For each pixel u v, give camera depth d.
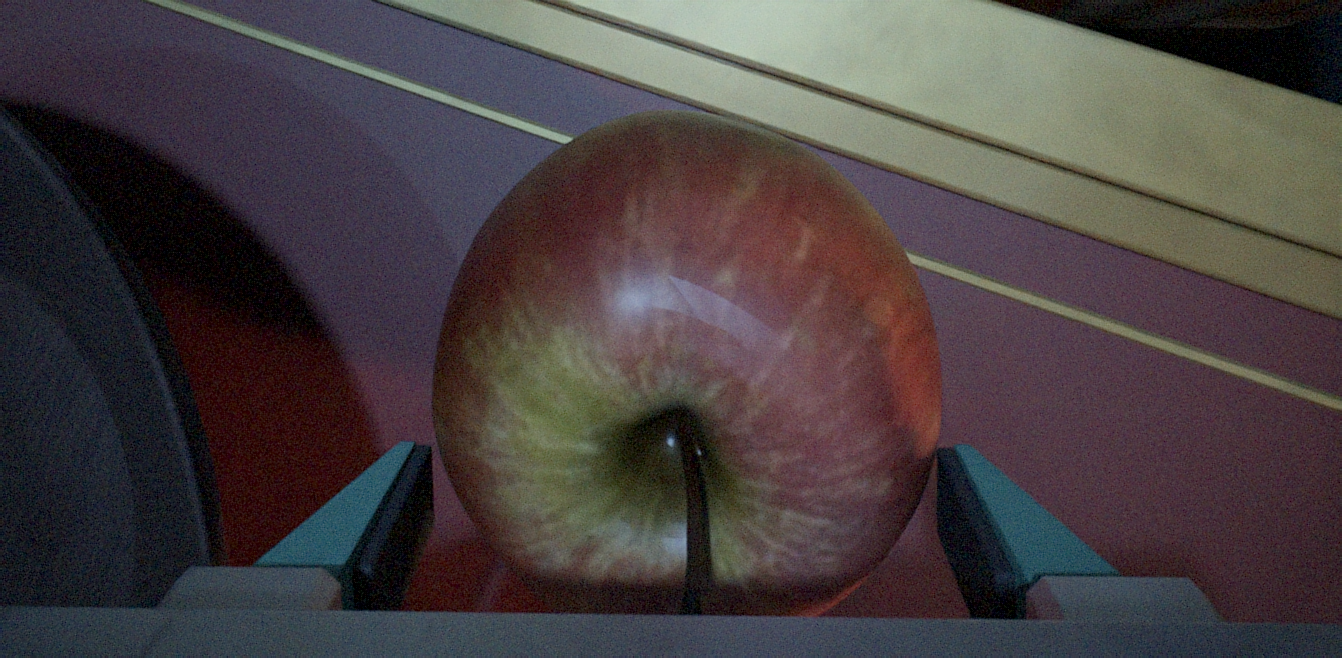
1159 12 0.575
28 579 0.176
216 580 0.100
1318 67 0.727
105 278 0.156
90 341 0.177
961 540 0.119
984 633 0.080
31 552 0.177
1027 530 0.110
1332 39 0.728
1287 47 0.731
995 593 0.106
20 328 0.182
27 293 0.183
